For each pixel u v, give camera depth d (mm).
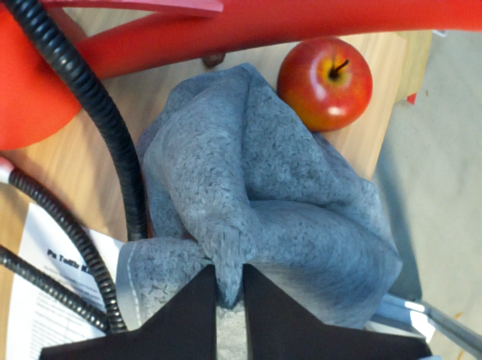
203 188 145
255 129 273
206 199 143
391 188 1124
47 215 322
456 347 1123
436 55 1127
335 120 270
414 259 1124
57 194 323
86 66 174
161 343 86
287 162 270
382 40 324
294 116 266
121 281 138
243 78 252
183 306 104
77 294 322
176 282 135
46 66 229
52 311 322
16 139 282
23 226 323
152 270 137
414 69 986
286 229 151
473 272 1124
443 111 1126
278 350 83
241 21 157
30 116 256
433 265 1124
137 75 324
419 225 1124
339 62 265
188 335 89
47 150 323
